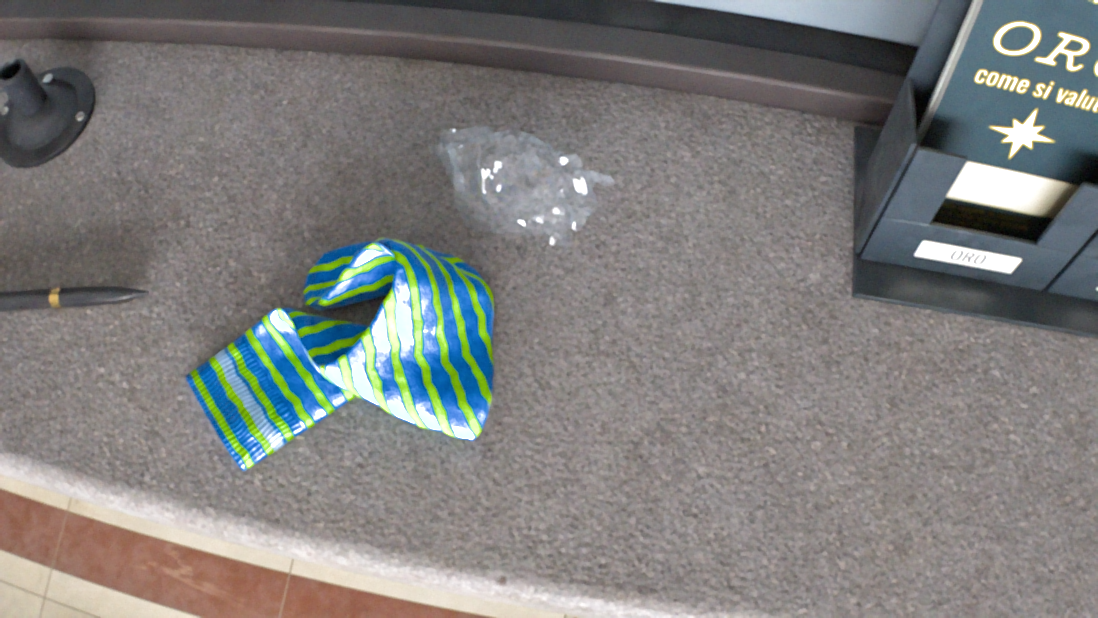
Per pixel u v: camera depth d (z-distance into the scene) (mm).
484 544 431
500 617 1367
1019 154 411
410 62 558
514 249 499
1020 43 352
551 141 529
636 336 476
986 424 448
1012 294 476
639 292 486
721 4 536
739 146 525
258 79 558
